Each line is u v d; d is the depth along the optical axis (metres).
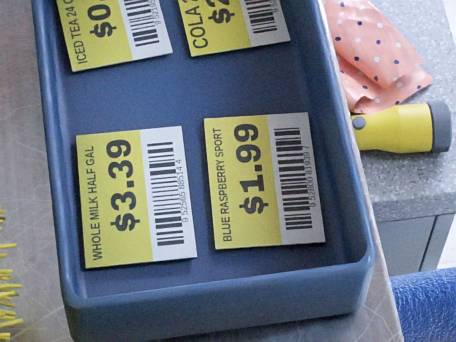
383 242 1.227
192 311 0.339
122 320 0.337
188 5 0.404
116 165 0.375
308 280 0.334
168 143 0.379
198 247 0.364
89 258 0.360
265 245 0.363
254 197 0.370
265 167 0.375
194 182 0.375
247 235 0.364
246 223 0.366
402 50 1.213
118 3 0.403
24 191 0.375
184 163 0.375
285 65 0.396
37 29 0.369
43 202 0.374
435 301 1.064
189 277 0.360
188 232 0.364
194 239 0.363
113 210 0.367
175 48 0.398
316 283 0.336
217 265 0.362
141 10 0.402
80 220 0.368
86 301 0.328
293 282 0.333
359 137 1.155
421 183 1.168
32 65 0.397
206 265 0.362
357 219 0.343
